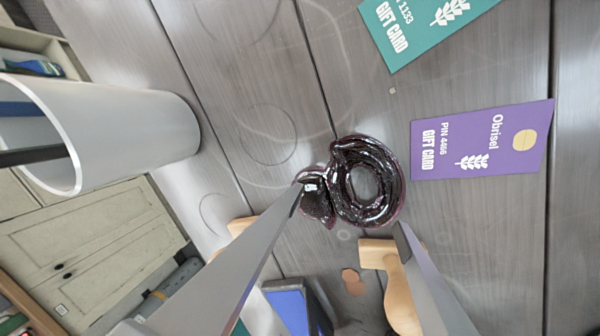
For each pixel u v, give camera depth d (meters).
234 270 0.066
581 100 0.106
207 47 0.153
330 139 0.153
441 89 0.121
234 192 0.205
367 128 0.142
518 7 0.099
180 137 0.162
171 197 0.237
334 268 0.205
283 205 0.109
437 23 0.109
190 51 0.158
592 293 0.142
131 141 0.125
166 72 0.172
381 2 0.113
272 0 0.128
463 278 0.167
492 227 0.144
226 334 0.057
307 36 0.132
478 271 0.161
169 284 1.586
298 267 0.221
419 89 0.124
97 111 0.109
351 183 0.164
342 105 0.141
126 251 1.258
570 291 0.146
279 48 0.138
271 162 0.177
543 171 0.123
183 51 0.160
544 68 0.105
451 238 0.157
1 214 0.870
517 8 0.100
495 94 0.115
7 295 0.842
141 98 0.138
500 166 0.127
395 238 0.122
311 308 0.191
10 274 0.853
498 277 0.158
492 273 0.158
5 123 0.115
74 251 1.047
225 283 0.061
